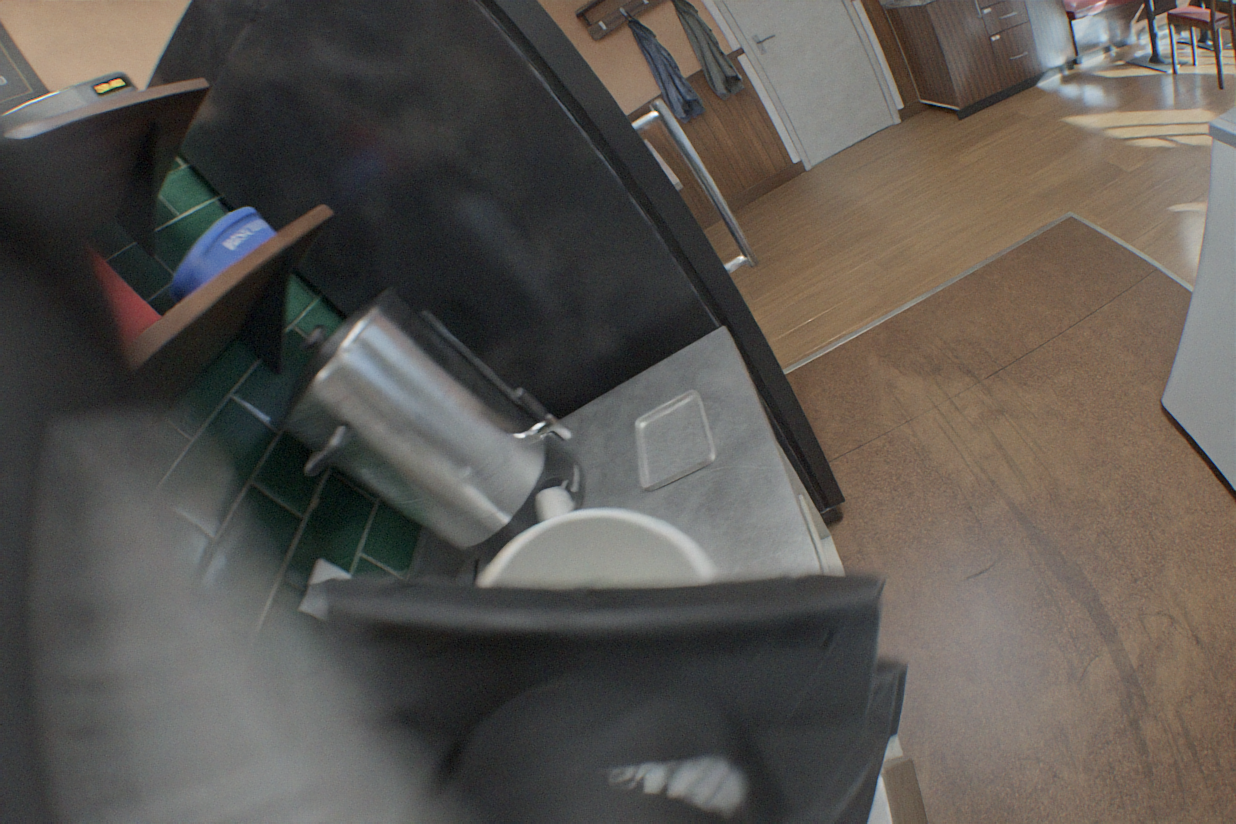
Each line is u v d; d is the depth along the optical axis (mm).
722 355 686
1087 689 581
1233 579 409
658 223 692
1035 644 732
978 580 924
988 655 797
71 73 264
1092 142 1354
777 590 75
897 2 1862
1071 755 518
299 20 398
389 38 450
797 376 1789
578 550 177
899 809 330
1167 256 878
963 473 1121
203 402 466
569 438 796
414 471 494
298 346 658
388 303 473
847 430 1484
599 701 65
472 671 72
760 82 2504
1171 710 396
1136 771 382
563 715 61
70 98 208
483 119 553
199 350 390
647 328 813
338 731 67
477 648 73
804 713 73
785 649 75
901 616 1006
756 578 84
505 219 661
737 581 83
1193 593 486
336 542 579
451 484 521
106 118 225
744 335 830
